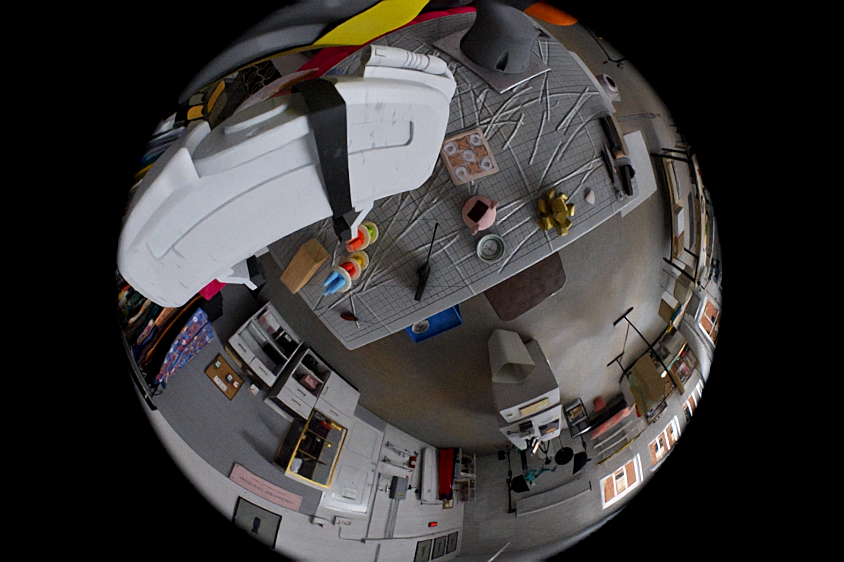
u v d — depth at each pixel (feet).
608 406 9.271
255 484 1.899
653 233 3.401
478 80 1.109
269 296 6.681
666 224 2.866
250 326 5.660
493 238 1.828
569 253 4.663
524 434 4.875
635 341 5.921
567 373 7.068
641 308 4.977
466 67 1.038
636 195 1.206
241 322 5.834
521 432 4.744
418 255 2.031
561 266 2.584
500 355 4.999
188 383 2.183
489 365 6.946
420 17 0.875
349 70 1.100
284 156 0.166
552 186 1.518
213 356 3.879
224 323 4.978
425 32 0.776
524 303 2.952
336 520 2.899
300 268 1.920
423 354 6.937
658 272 3.973
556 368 6.896
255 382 4.742
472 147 1.470
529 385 4.771
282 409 5.471
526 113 1.207
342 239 0.454
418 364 7.231
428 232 1.911
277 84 1.219
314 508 2.907
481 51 0.766
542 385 4.461
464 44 0.783
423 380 7.704
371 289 2.277
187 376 2.281
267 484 2.350
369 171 0.282
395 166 0.307
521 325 5.957
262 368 5.028
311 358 7.449
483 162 1.524
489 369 7.058
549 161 1.404
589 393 8.160
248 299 6.615
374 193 0.339
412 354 6.996
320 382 7.058
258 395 4.975
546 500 5.368
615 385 8.000
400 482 7.286
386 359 7.298
